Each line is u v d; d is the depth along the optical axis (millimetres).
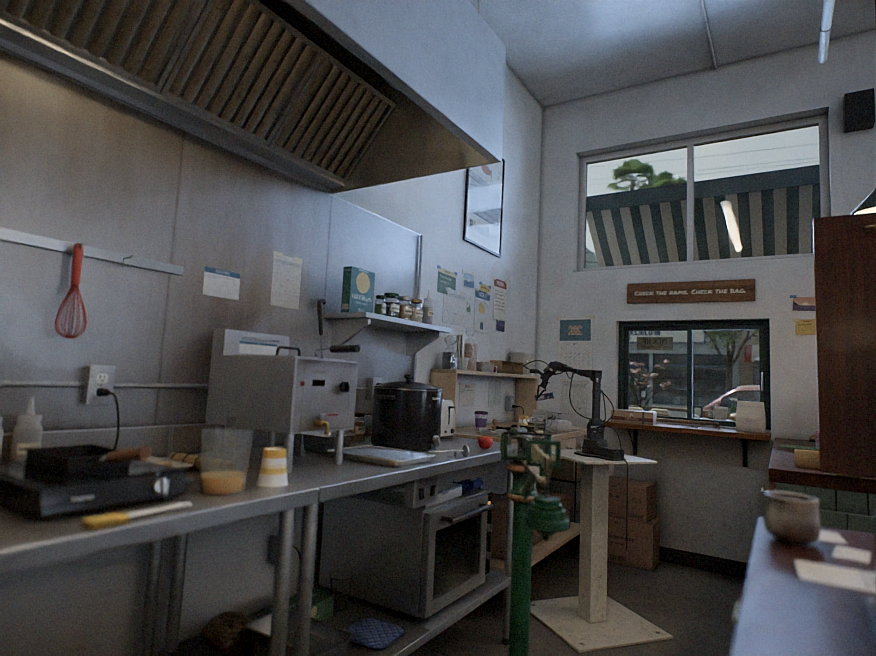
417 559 2027
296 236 2287
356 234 2611
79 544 936
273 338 1960
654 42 3749
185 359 1854
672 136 4130
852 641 627
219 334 1804
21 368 1455
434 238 3209
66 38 1474
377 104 2261
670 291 3975
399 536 2081
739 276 3763
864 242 2042
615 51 3870
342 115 2169
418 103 1610
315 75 1979
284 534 1394
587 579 2780
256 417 1664
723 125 3925
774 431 3554
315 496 1408
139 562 1720
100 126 1633
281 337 1991
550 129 4649
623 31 3649
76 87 1578
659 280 4040
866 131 3471
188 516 1108
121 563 1673
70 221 1560
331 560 2243
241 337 1844
